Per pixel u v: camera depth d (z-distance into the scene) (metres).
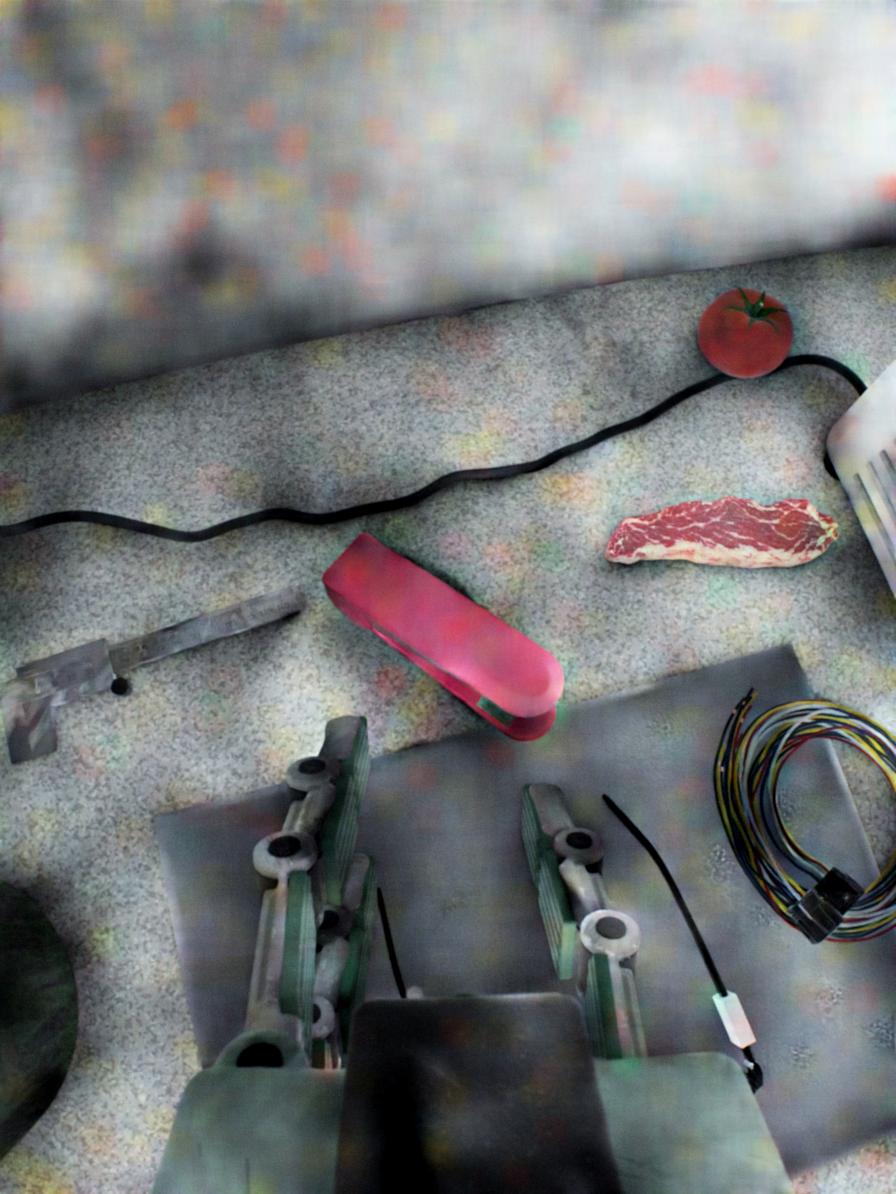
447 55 0.302
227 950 0.335
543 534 0.411
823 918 0.328
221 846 0.350
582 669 0.387
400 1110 0.078
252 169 0.332
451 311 0.472
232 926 0.338
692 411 0.441
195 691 0.376
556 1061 0.084
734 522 0.407
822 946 0.344
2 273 0.342
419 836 0.355
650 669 0.389
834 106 0.375
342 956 0.200
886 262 0.492
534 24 0.296
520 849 0.355
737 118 0.372
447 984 0.334
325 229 0.381
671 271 0.490
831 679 0.391
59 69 0.257
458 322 0.456
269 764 0.366
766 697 0.383
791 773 0.371
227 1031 0.323
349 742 0.210
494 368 0.446
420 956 0.338
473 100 0.328
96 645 0.377
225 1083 0.102
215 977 0.331
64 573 0.394
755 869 0.350
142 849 0.350
